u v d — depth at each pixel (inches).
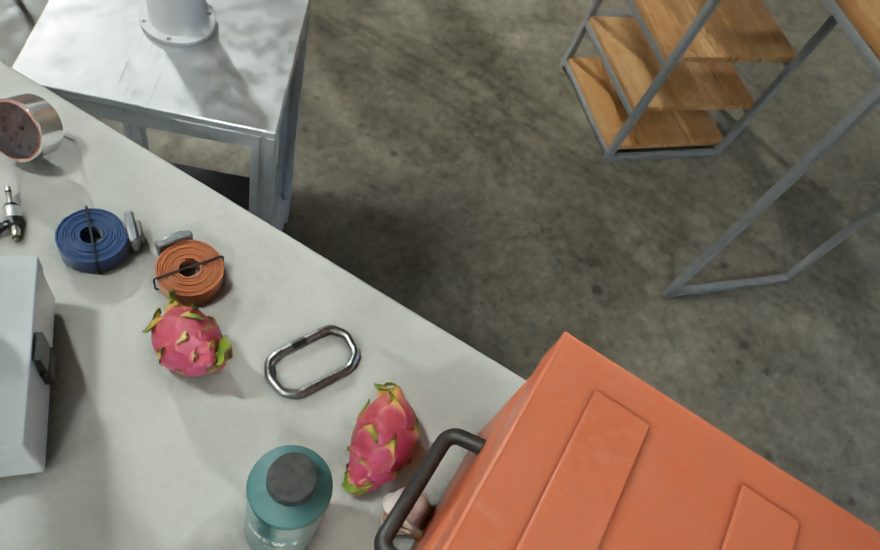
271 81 48.07
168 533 29.23
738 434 80.92
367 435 30.65
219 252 36.40
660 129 100.82
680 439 25.69
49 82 43.72
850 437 84.42
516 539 22.44
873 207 80.99
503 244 86.84
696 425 26.15
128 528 28.98
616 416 25.37
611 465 24.35
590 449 24.47
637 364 82.53
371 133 90.94
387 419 30.93
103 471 29.85
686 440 25.73
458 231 86.23
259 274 36.30
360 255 81.15
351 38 98.99
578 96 102.64
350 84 94.45
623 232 92.53
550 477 23.77
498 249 86.27
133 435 30.86
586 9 115.48
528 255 86.89
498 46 105.57
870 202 107.58
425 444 33.78
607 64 95.04
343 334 35.27
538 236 88.80
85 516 28.83
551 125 99.60
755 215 73.42
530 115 99.63
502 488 23.18
